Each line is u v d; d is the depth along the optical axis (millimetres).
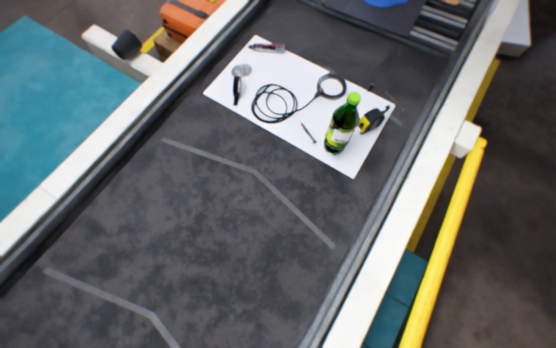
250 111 885
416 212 720
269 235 748
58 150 1108
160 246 735
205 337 660
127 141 804
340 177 809
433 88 953
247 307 684
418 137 813
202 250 732
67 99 1195
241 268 717
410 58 971
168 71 876
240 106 892
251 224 758
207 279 706
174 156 828
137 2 2398
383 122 876
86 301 686
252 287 701
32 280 703
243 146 842
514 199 1793
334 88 920
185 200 780
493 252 1673
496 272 1632
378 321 909
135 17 2335
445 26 991
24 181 1061
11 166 1082
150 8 2374
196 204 776
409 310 1555
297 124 870
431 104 930
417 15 981
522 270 1638
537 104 2055
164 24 1947
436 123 816
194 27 1832
